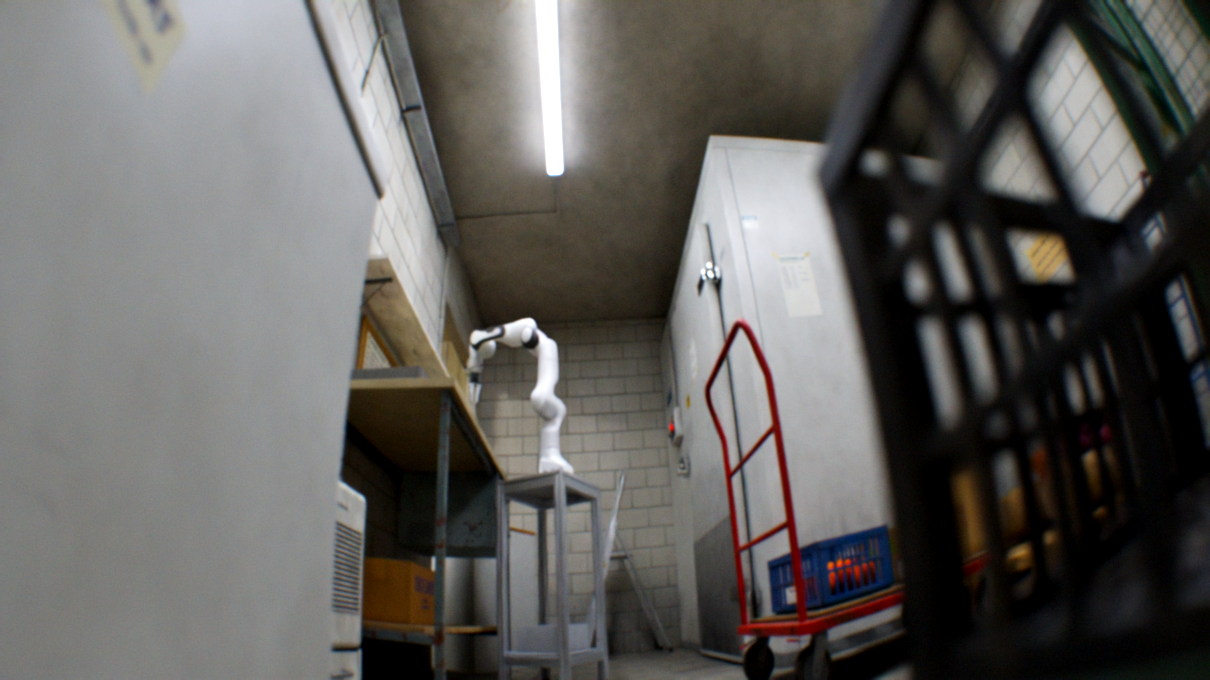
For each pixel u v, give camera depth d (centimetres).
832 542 131.7
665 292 467.1
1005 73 10.2
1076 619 7.5
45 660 11.0
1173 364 19.5
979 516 12.2
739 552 170.2
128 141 21.7
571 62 266.9
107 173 19.8
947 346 14.3
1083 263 8.0
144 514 23.0
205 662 27.0
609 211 372.6
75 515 16.1
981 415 12.4
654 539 423.2
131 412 22.7
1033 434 10.0
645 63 270.3
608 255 416.2
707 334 272.6
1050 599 14.9
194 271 30.8
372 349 209.6
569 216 373.9
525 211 365.4
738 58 267.7
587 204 364.8
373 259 183.5
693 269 301.3
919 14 13.8
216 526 31.9
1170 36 85.3
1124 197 133.2
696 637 333.4
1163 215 20.0
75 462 16.7
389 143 234.2
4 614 8.6
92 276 19.0
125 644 18.5
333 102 56.6
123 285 22.2
